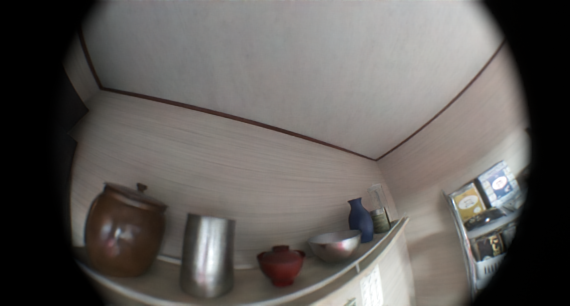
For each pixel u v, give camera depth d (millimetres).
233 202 303
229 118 492
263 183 391
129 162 167
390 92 424
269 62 336
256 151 461
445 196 355
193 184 269
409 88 386
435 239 306
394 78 359
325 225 384
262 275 166
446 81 278
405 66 299
